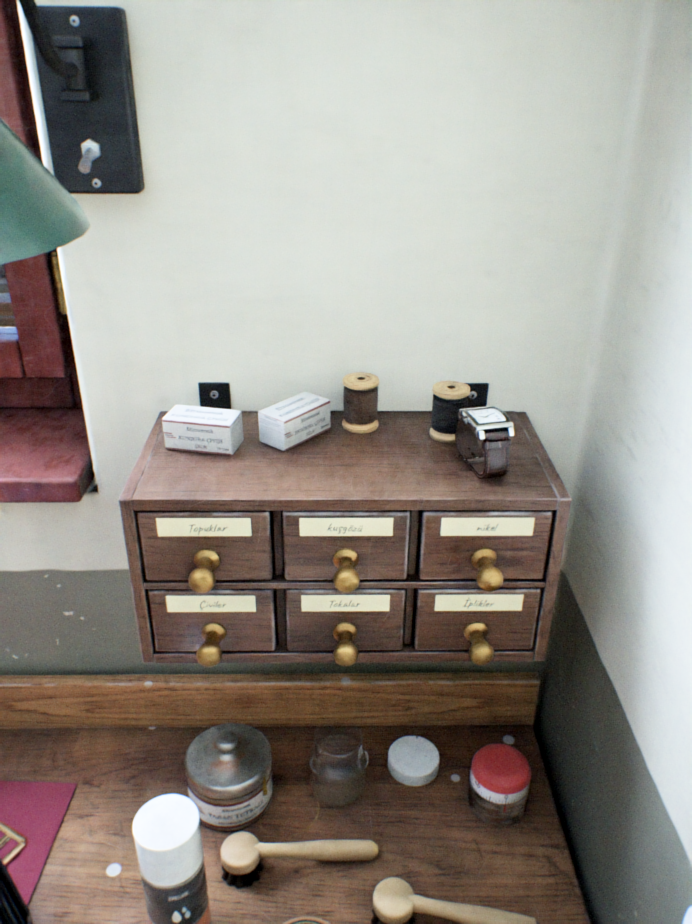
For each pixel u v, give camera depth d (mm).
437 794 848
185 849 616
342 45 620
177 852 612
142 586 654
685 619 560
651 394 621
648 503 626
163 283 706
